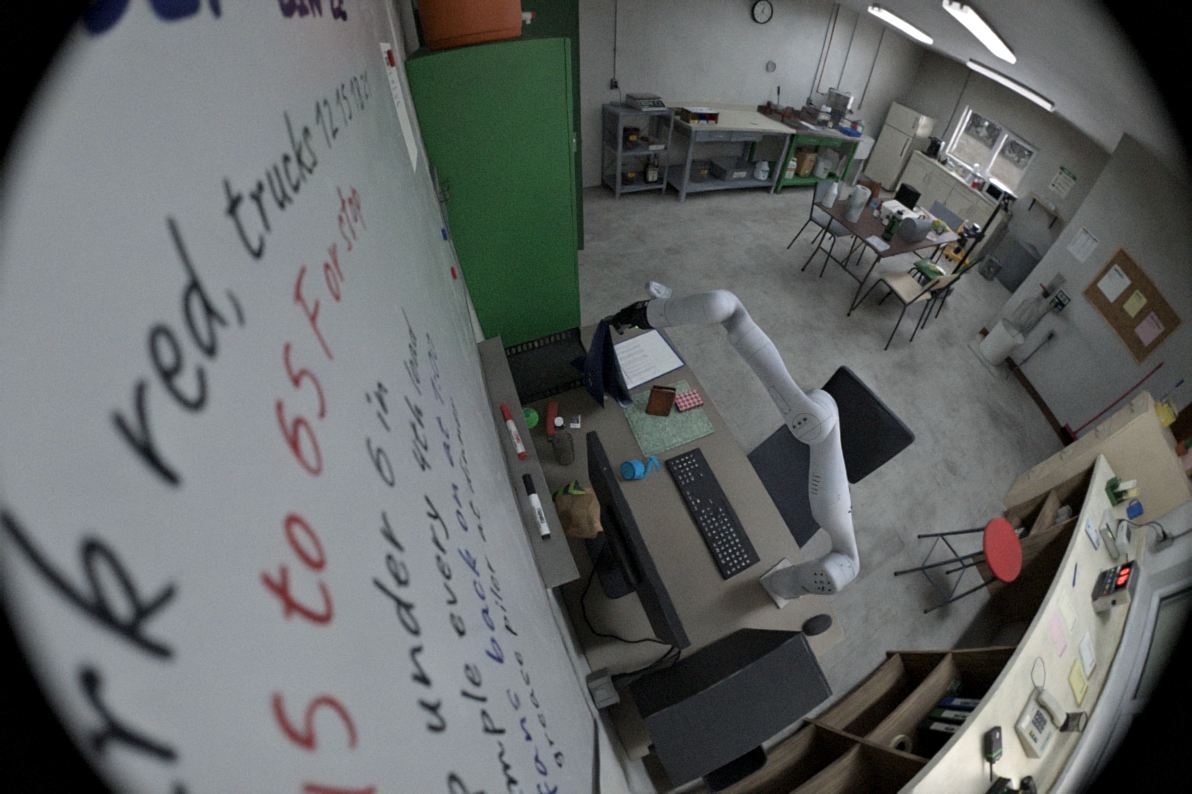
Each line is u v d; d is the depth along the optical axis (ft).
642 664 2.747
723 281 9.506
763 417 7.023
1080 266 4.689
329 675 0.200
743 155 13.543
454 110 2.636
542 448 4.039
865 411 3.986
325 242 0.463
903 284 7.565
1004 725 1.332
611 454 4.002
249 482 0.210
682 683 2.072
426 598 0.459
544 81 2.711
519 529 1.813
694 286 9.341
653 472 3.876
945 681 2.688
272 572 0.198
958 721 1.998
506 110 2.821
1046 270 5.843
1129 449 2.352
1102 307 4.263
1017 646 1.945
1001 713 1.430
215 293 0.208
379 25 1.061
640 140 11.112
